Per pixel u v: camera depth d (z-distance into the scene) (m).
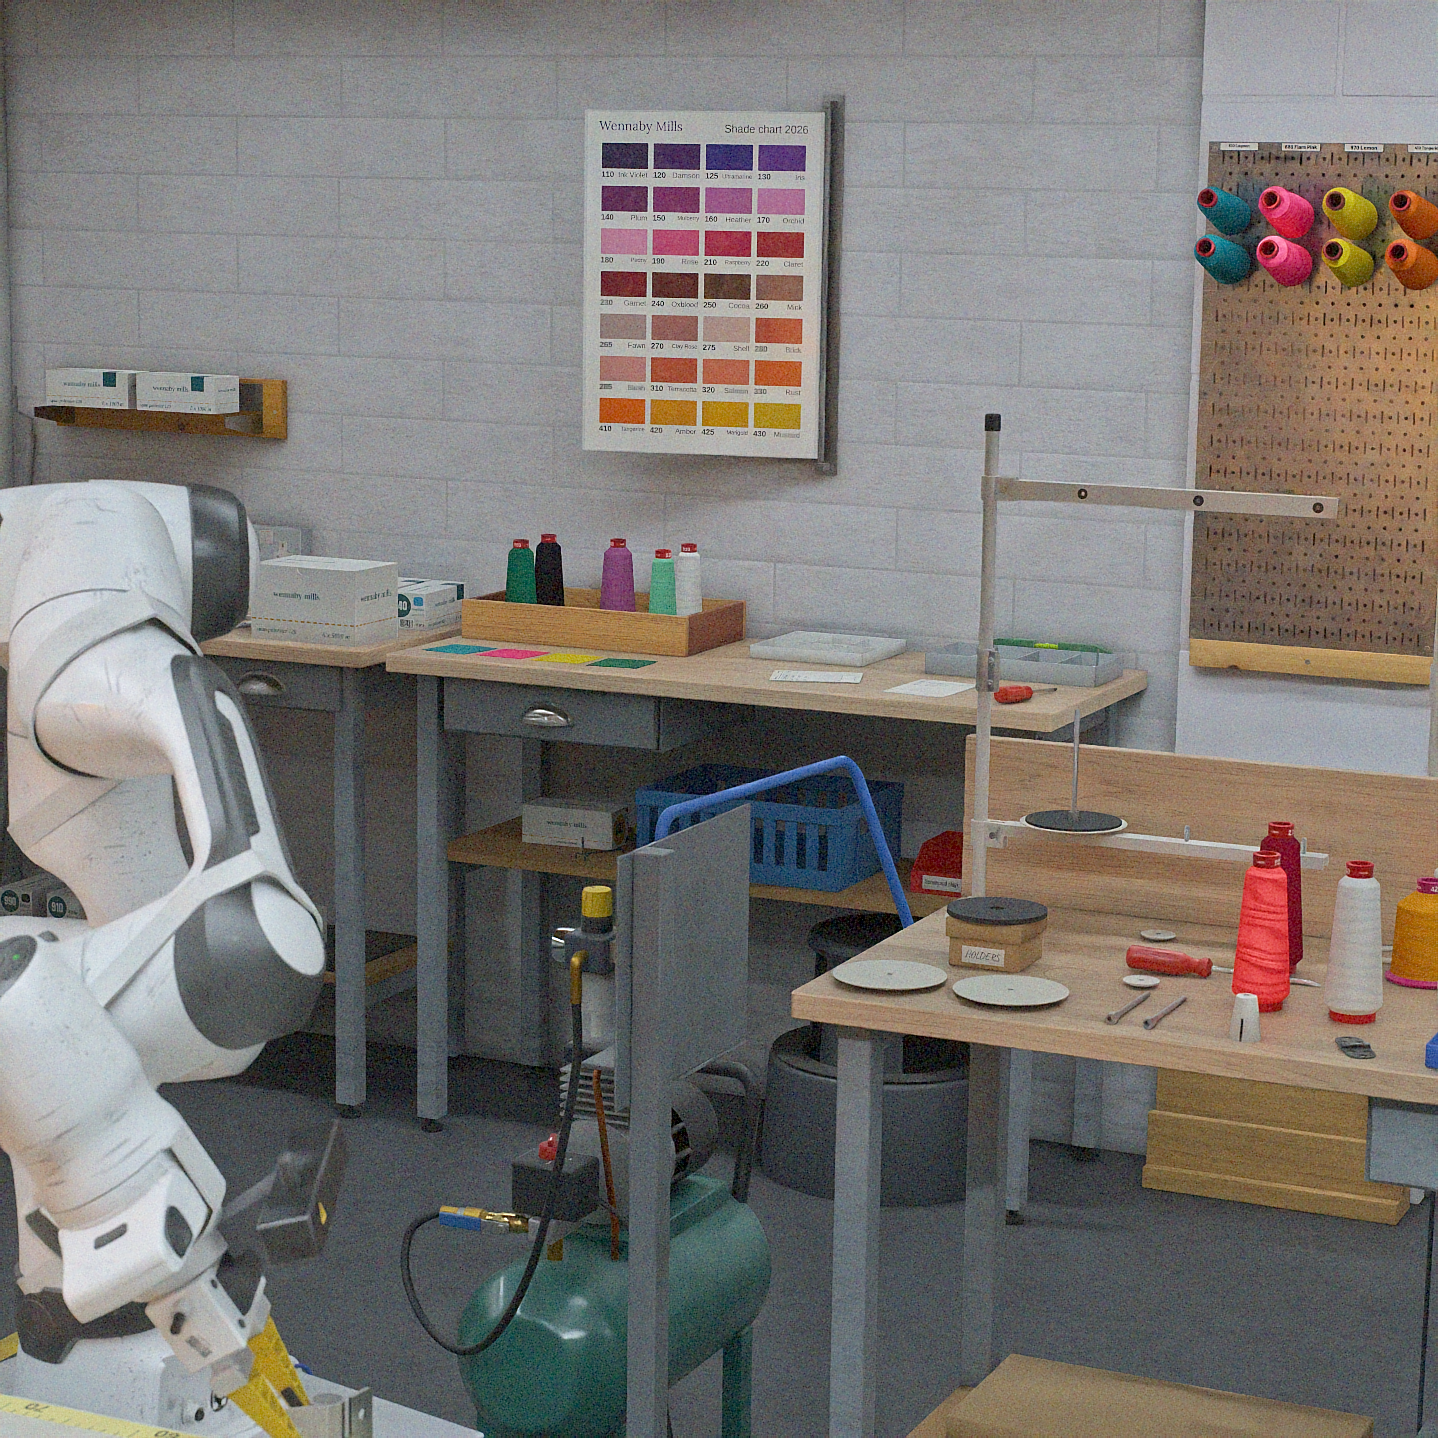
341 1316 4.697
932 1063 5.612
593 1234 3.874
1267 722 5.277
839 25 5.461
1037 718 4.961
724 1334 4.021
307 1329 4.642
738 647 5.586
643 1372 3.609
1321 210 5.095
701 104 5.591
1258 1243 5.085
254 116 5.979
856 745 5.647
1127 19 5.249
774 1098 5.361
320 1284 4.830
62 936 2.206
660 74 5.615
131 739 1.874
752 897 5.778
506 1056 6.048
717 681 5.210
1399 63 5.029
